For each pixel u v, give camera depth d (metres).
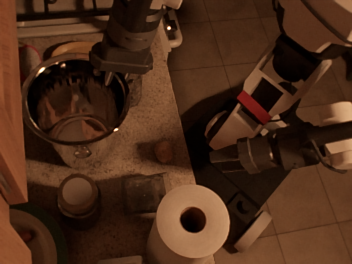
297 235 1.927
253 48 2.392
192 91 2.209
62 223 0.915
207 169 1.809
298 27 1.068
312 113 2.242
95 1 1.168
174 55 2.300
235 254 1.853
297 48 1.192
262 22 2.489
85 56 0.879
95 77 0.917
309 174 2.076
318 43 1.058
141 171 0.992
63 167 0.972
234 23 2.458
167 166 1.006
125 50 0.778
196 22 2.426
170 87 1.108
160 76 1.120
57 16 1.130
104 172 0.979
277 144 0.862
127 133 1.032
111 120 0.984
